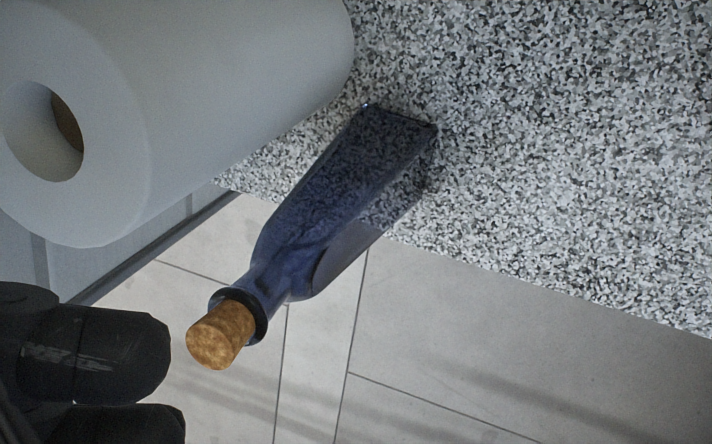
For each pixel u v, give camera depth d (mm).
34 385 147
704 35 360
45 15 230
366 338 1688
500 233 453
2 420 55
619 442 1554
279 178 497
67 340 148
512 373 1577
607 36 377
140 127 236
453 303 1551
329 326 1714
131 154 243
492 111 419
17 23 235
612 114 394
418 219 470
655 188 404
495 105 416
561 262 446
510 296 1490
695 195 397
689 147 387
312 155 478
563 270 448
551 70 396
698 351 1388
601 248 432
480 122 424
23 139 270
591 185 417
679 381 1433
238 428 2015
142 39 247
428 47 416
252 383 1908
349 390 1786
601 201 419
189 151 266
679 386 1438
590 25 378
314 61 372
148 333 157
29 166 267
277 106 339
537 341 1515
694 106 377
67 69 236
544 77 399
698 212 401
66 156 282
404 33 417
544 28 387
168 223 637
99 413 170
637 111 388
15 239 449
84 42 229
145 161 242
